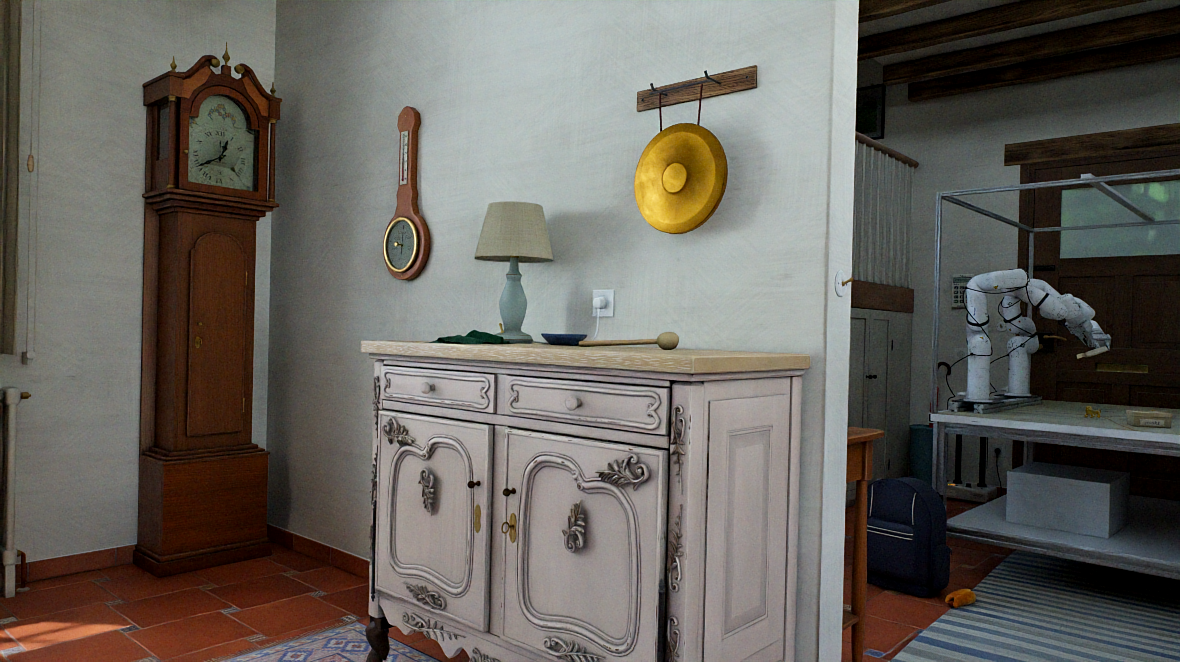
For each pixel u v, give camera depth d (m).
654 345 2.342
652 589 1.690
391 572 2.306
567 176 2.580
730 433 1.767
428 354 2.175
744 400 1.808
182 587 3.141
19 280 3.114
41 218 3.164
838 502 2.070
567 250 2.576
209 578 3.259
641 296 2.375
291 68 3.759
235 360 3.508
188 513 3.341
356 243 3.381
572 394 1.853
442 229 3.000
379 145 3.277
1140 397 4.800
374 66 3.308
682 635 1.655
